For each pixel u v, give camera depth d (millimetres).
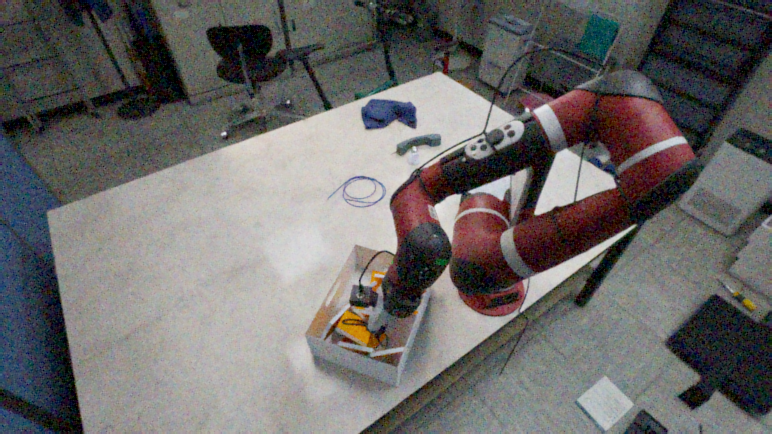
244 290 1230
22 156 1891
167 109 3219
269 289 1233
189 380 1040
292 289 1233
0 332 1077
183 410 990
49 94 3013
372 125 1812
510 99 3350
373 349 976
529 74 3472
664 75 2400
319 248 1345
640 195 610
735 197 2188
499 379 1748
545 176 860
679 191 597
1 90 2835
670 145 589
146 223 1418
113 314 1170
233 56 2485
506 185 1565
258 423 971
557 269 1290
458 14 3483
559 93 3303
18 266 1348
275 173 1607
